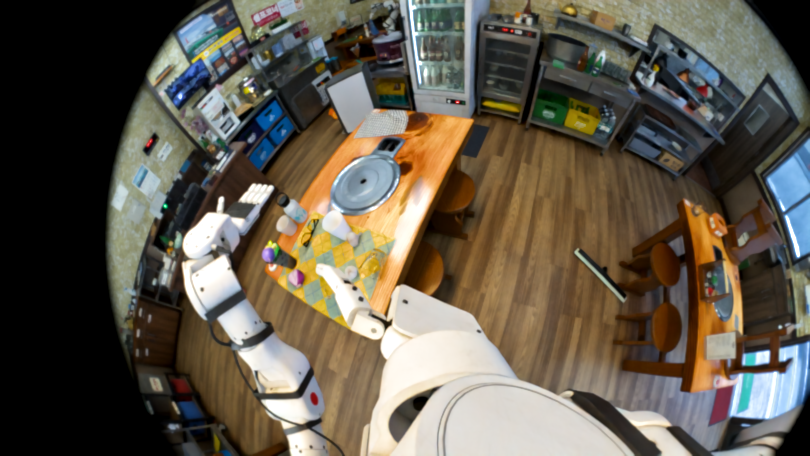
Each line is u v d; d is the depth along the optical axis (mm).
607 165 1999
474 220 1650
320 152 1983
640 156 2145
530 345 1288
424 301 173
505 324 1345
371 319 116
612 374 1178
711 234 870
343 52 2541
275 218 1617
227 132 1099
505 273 1488
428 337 94
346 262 735
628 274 1499
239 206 287
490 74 1750
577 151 2049
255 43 892
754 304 963
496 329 1330
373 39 1494
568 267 1516
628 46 1178
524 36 1223
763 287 878
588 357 1243
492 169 1870
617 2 824
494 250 1556
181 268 651
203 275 147
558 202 1751
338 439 908
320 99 2128
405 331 110
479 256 1534
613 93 1363
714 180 2032
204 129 818
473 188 1238
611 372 1185
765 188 1022
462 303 1395
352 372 1152
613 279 1481
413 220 825
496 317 1363
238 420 713
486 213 1679
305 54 1690
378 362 1201
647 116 1539
